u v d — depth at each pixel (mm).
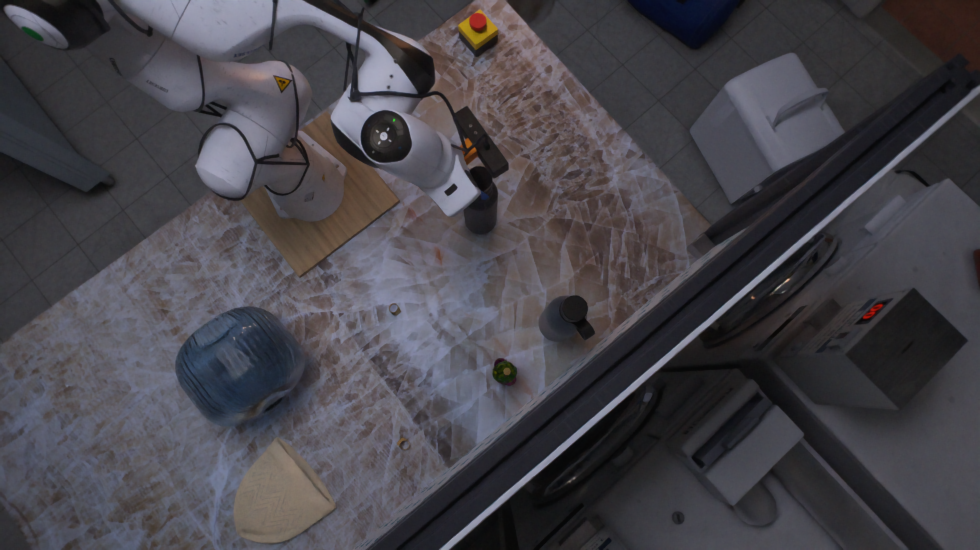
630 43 2267
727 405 1088
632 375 562
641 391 1469
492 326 1283
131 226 2128
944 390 1186
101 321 1284
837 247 1528
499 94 1386
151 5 673
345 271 1306
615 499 1146
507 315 1287
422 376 1262
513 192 1340
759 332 1376
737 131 1886
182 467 1227
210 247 1316
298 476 1198
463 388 1257
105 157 2178
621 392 560
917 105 615
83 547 1197
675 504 1145
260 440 1237
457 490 542
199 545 1198
